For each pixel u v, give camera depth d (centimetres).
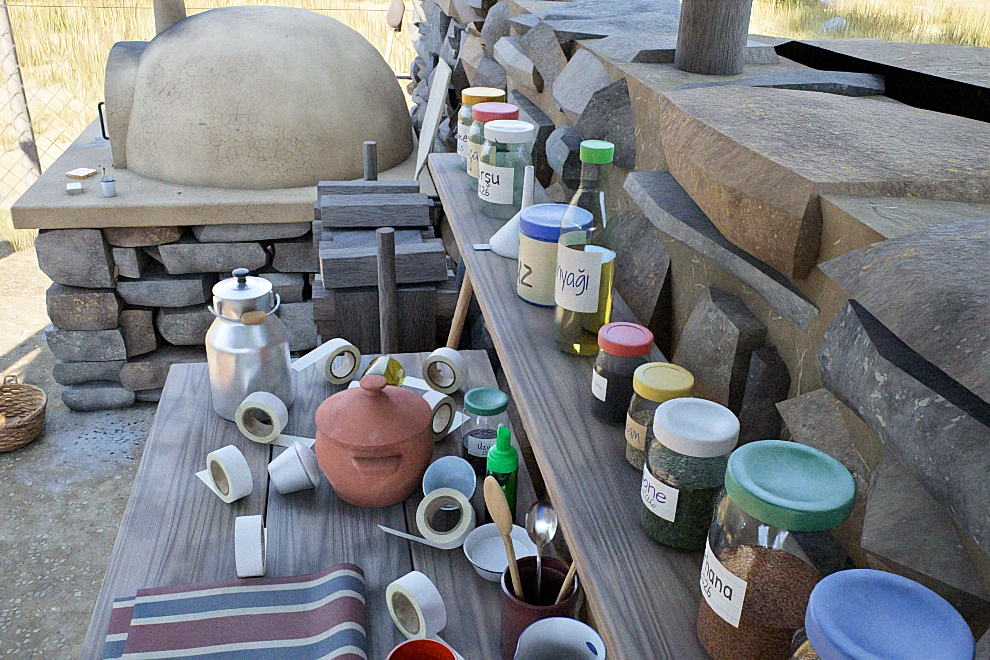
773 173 80.7
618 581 64.2
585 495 73.2
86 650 116.7
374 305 215.3
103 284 298.9
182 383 178.9
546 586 119.6
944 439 54.3
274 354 163.4
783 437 85.3
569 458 77.9
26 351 359.1
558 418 83.7
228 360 160.8
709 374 92.2
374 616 123.9
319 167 308.9
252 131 299.3
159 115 304.6
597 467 76.8
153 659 112.9
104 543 257.9
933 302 58.2
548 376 90.9
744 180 82.4
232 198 295.6
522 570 118.1
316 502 146.2
